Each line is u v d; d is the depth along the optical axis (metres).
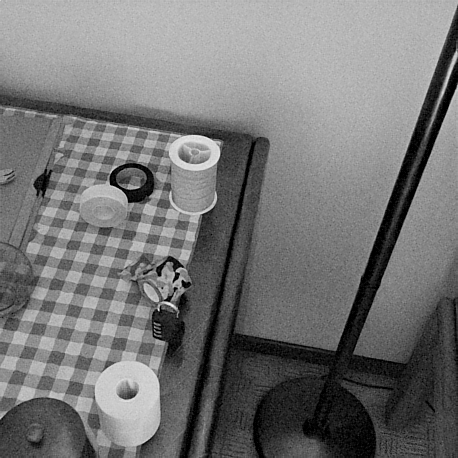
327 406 1.480
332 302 1.566
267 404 1.647
